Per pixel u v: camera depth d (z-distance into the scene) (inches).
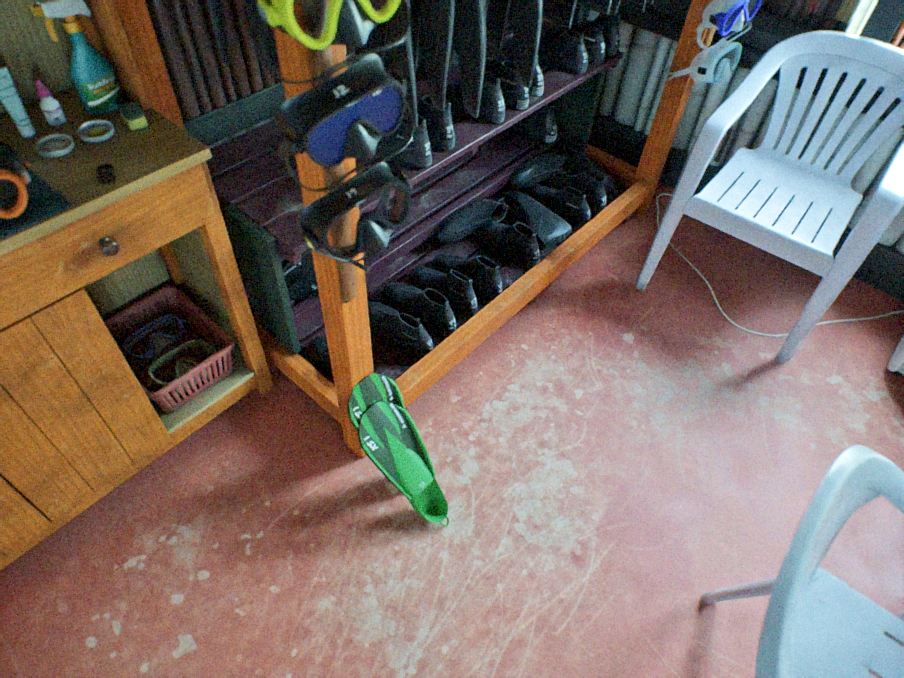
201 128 65.74
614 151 109.14
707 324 85.03
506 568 61.86
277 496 65.61
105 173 45.54
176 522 63.23
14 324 44.91
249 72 67.06
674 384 77.99
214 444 69.25
